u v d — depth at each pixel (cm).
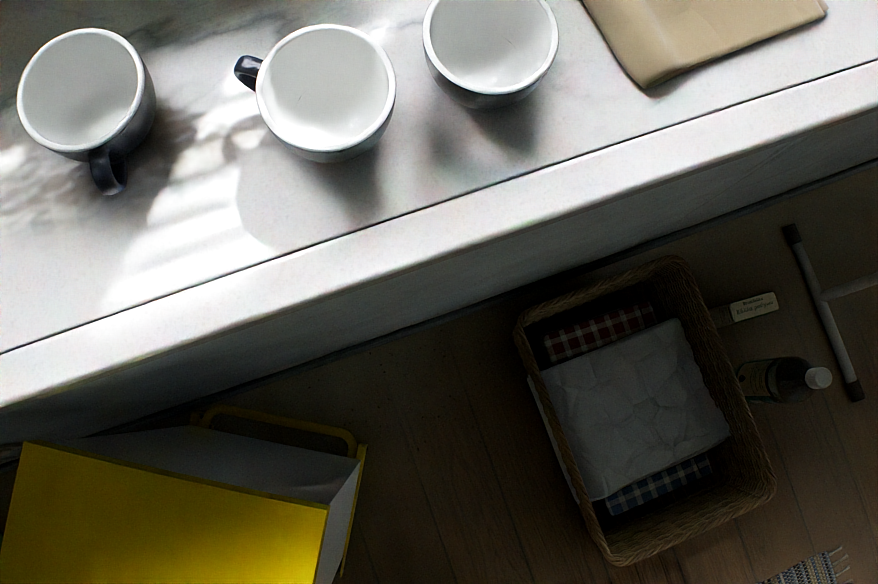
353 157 42.9
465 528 125.1
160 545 65.1
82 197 45.9
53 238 45.4
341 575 119.7
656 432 121.1
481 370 130.6
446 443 128.0
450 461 127.4
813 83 47.8
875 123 81.2
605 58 47.9
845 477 126.4
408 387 130.0
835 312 132.7
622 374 123.1
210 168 46.3
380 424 128.7
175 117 47.0
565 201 45.9
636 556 108.2
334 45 43.6
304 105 46.0
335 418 128.8
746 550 124.0
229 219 45.7
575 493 120.9
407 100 47.3
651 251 135.0
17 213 45.7
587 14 48.6
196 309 44.5
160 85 47.5
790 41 48.4
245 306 44.6
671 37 47.6
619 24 46.8
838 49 48.3
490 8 45.4
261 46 48.1
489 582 123.2
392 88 41.0
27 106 41.5
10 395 43.4
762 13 48.1
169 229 45.5
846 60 48.1
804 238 135.6
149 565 64.8
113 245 45.3
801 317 132.5
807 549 123.9
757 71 47.9
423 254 45.2
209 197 45.9
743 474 119.5
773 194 123.5
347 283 44.9
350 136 45.8
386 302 83.4
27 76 41.3
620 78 47.7
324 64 45.1
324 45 43.5
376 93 45.0
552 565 123.8
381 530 125.0
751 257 134.8
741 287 133.7
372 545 124.5
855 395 127.2
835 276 134.1
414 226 45.6
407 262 45.2
